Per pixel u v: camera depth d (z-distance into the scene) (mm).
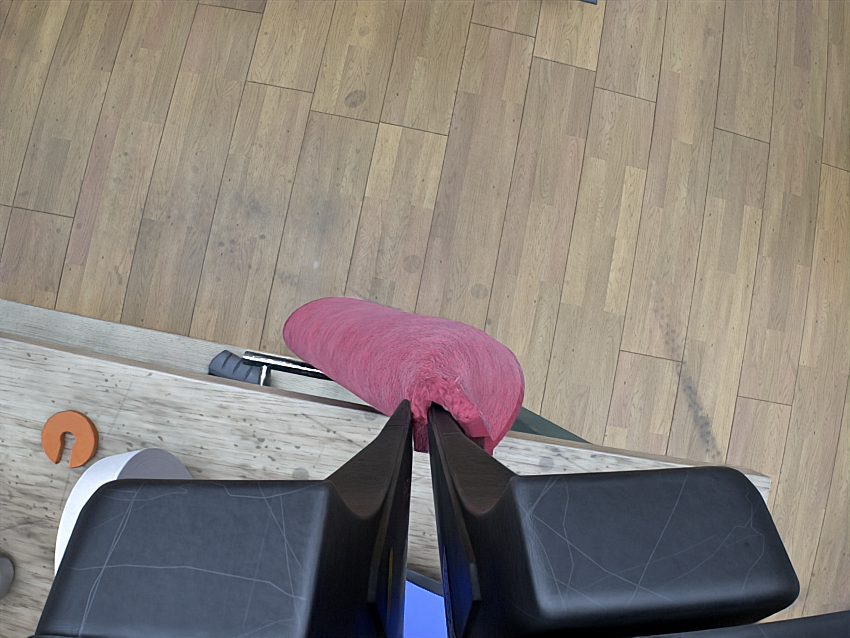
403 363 169
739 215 1286
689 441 1255
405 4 1245
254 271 1196
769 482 330
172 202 1188
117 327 958
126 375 304
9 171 1162
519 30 1263
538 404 1232
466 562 62
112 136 1183
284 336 410
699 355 1265
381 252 1219
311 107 1219
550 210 1251
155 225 1184
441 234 1230
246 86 1210
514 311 1236
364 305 361
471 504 68
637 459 324
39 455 298
